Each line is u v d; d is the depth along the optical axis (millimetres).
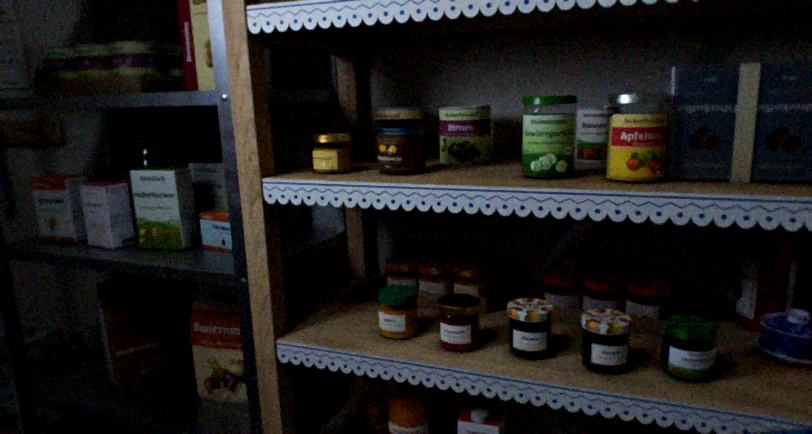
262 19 898
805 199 686
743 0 838
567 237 1212
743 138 777
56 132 1676
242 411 1278
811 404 779
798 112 752
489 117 1088
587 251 1210
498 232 1271
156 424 1232
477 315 977
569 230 1207
